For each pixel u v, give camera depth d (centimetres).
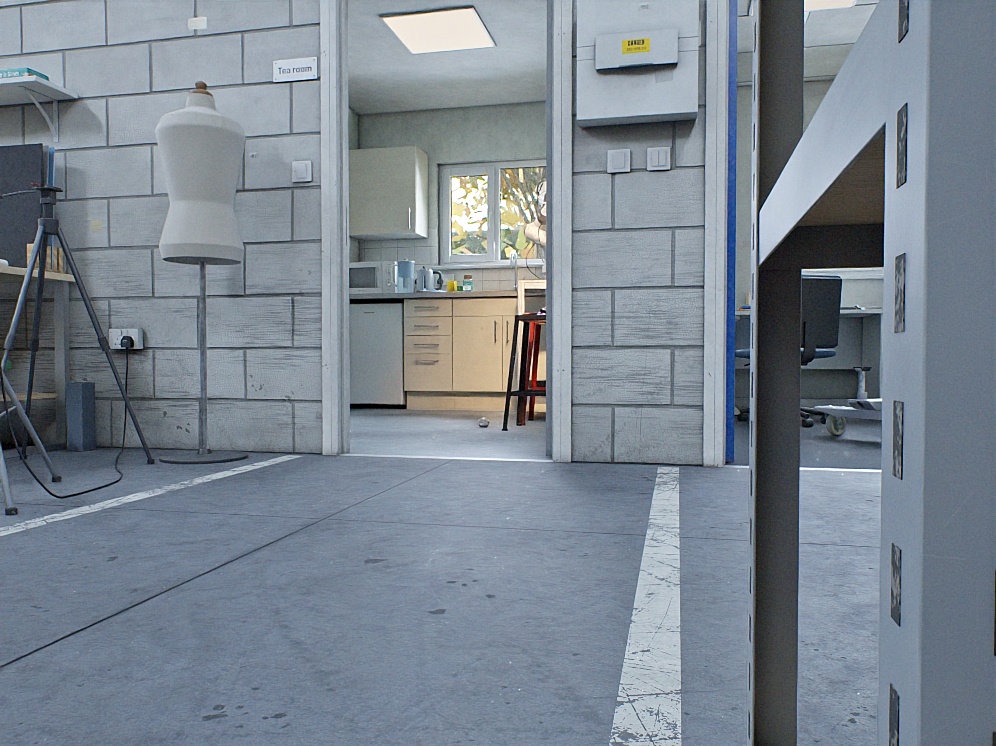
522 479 263.0
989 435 18.1
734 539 176.6
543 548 168.3
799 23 60.5
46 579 144.7
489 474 274.2
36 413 361.0
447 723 87.9
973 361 18.1
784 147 61.0
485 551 165.7
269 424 334.4
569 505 217.0
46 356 359.0
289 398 332.0
